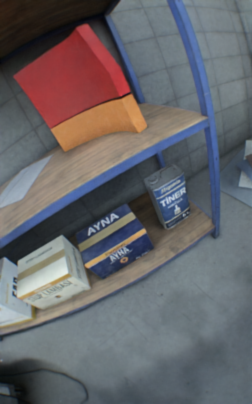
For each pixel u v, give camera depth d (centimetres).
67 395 40.1
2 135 64.9
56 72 41.1
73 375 50.1
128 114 47.3
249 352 38.5
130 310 73.4
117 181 105.6
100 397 39.4
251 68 97.5
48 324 76.2
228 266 72.1
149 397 36.8
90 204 106.0
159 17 60.3
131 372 48.6
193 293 69.7
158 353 53.2
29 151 75.3
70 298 74.7
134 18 57.6
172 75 83.0
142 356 53.9
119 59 69.0
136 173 108.1
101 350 60.0
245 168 105.2
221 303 60.8
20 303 66.6
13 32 30.2
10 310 58.0
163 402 33.4
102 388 43.4
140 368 49.4
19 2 17.0
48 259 73.1
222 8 61.7
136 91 77.0
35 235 100.2
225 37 76.7
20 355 59.8
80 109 54.2
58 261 70.3
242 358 37.9
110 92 45.6
